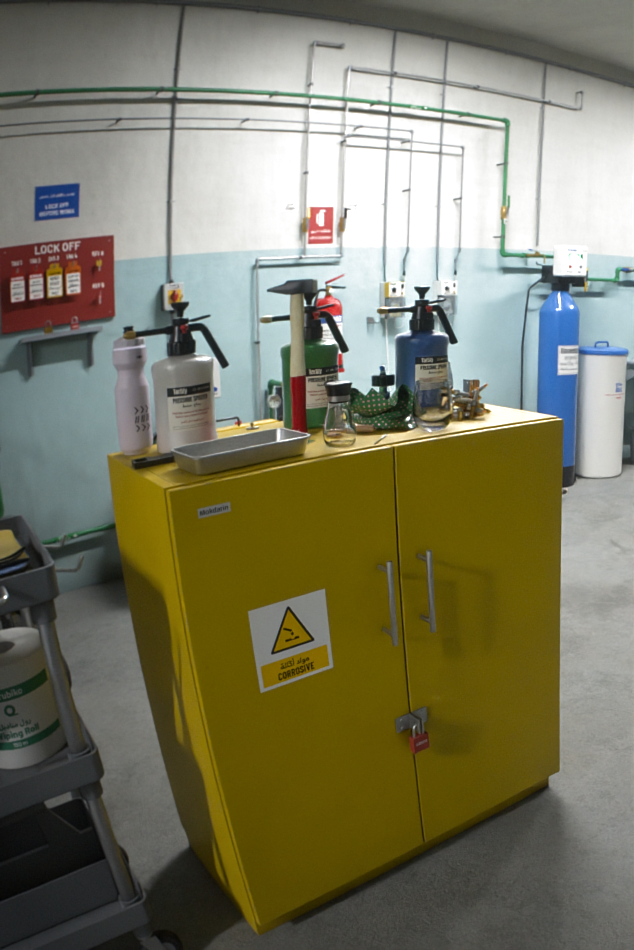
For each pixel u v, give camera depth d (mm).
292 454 1341
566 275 4630
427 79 3826
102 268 2881
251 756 1377
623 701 2609
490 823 1979
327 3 3204
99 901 1293
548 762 2062
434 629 1597
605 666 2836
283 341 3750
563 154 4739
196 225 3180
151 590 1339
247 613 1305
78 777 1145
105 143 2682
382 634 1552
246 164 3257
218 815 1410
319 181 3591
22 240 2552
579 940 1616
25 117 2340
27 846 1355
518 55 4185
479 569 1706
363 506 1439
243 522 1256
